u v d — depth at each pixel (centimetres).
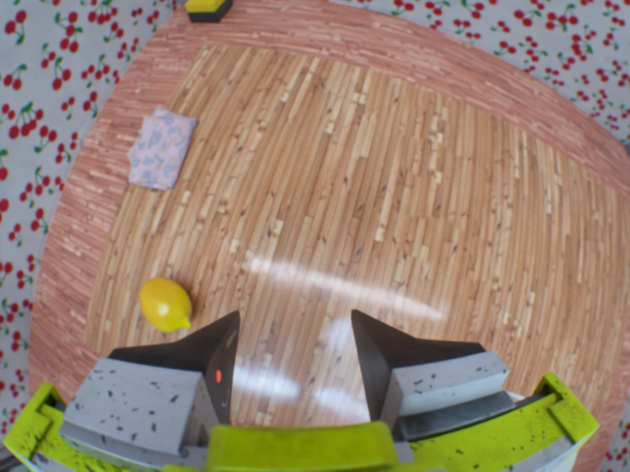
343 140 37.7
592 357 32.0
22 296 28.4
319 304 33.4
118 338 31.2
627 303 34.0
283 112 38.4
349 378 31.6
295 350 32.2
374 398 9.1
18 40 15.0
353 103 39.0
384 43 42.3
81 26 24.9
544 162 38.7
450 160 37.7
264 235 34.8
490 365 7.2
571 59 33.6
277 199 35.7
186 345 8.7
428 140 38.2
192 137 37.3
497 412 6.4
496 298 34.0
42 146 28.0
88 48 28.9
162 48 41.5
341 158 37.1
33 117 24.1
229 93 38.9
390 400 7.5
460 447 5.6
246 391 30.9
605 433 28.1
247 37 41.8
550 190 37.7
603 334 32.8
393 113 38.9
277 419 30.2
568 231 36.4
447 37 43.8
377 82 40.0
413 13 42.2
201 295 33.1
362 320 12.0
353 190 36.3
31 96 22.2
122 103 38.8
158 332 31.8
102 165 36.3
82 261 33.2
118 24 32.3
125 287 32.7
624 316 33.5
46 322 30.7
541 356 32.2
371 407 9.4
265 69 40.0
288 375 31.5
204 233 34.6
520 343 32.7
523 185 37.6
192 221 34.9
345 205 35.8
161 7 40.1
